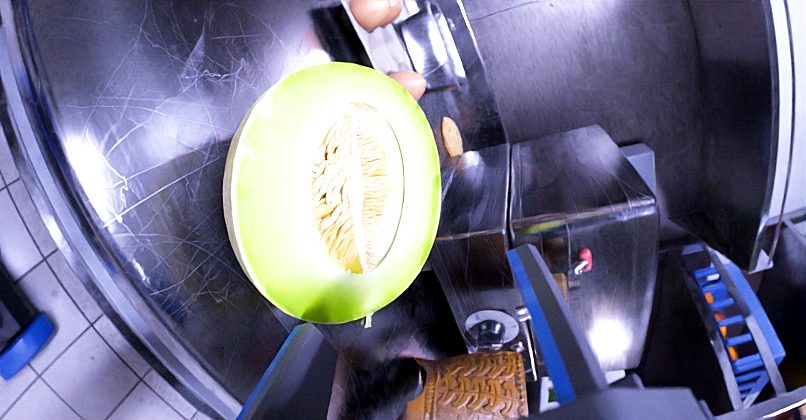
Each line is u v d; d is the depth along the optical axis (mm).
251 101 199
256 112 125
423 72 499
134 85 125
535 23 522
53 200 280
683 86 457
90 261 319
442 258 326
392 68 364
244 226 124
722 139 404
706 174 499
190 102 156
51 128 87
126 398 581
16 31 65
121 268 113
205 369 138
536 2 501
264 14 219
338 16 321
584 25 488
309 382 93
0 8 65
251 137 124
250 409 72
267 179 131
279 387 81
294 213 143
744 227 364
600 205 252
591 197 267
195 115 159
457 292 343
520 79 589
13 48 71
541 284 69
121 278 117
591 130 402
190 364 144
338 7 324
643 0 415
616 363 319
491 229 294
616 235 245
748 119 305
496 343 326
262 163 129
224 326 152
